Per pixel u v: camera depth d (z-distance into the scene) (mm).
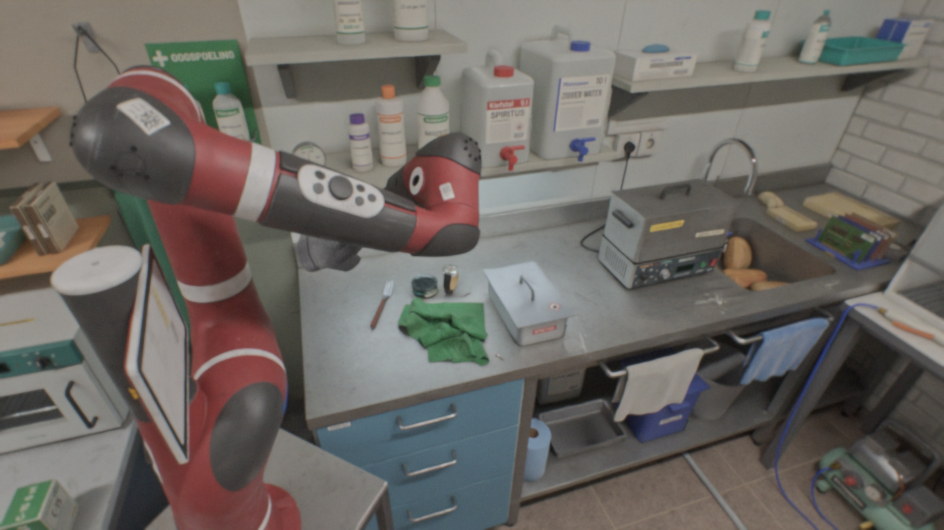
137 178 469
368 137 1258
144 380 474
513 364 1224
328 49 1081
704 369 2031
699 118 1757
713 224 1424
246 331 759
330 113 1356
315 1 1198
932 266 1375
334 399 1130
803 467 1963
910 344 1345
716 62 1624
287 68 1091
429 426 1238
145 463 1433
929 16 1695
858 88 1912
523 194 1708
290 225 559
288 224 557
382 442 1216
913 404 1952
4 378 1060
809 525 1769
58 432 1173
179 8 1126
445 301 1436
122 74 559
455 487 1439
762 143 1920
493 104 1225
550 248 1683
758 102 1799
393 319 1368
